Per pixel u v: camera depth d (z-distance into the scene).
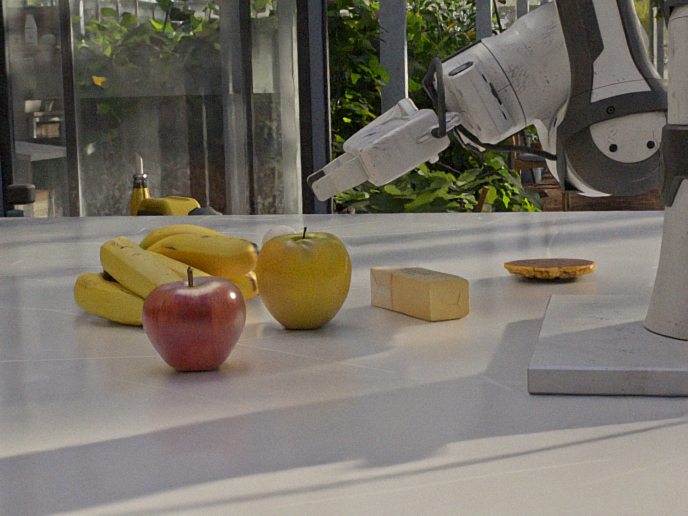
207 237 1.149
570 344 0.886
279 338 1.035
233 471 0.675
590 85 1.090
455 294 1.094
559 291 1.229
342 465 0.680
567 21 1.105
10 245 1.750
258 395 0.843
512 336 1.016
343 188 1.150
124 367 0.942
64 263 1.543
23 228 1.975
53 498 0.638
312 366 0.927
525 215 1.951
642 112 1.078
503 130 1.126
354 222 1.921
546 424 0.750
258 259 1.063
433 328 1.059
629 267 1.374
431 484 0.643
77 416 0.801
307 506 0.615
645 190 1.107
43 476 0.676
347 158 1.255
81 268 1.493
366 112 5.439
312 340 1.023
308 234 1.082
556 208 10.228
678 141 0.894
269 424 0.769
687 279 0.892
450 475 0.657
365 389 0.851
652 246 1.543
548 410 0.782
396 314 1.130
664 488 0.626
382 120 1.282
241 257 1.141
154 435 0.751
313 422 0.770
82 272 1.459
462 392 0.835
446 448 0.707
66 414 0.807
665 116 1.085
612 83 1.088
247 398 0.835
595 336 0.912
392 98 5.826
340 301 1.063
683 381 0.803
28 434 0.761
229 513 0.608
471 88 1.118
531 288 1.252
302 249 1.043
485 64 1.168
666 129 0.910
